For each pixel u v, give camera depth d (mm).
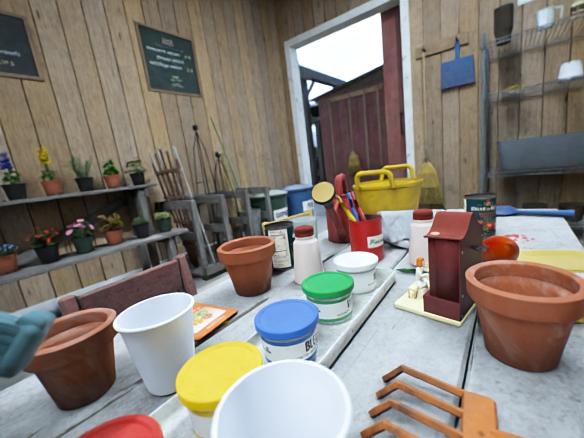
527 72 2163
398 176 3090
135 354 281
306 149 3648
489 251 474
